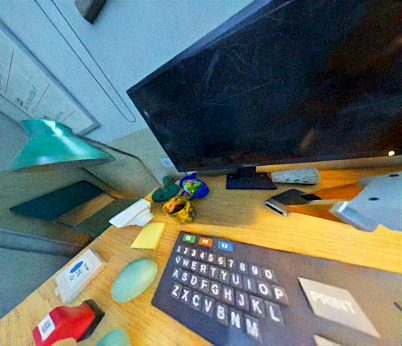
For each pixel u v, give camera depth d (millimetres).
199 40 134
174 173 617
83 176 925
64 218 798
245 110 176
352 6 95
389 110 134
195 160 293
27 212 627
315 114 156
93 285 197
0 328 171
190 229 262
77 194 833
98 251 267
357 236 171
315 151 194
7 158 625
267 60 131
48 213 688
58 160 142
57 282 206
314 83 134
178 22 214
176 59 152
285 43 119
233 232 228
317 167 361
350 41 108
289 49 121
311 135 177
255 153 229
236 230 230
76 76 351
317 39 112
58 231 765
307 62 124
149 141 480
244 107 173
